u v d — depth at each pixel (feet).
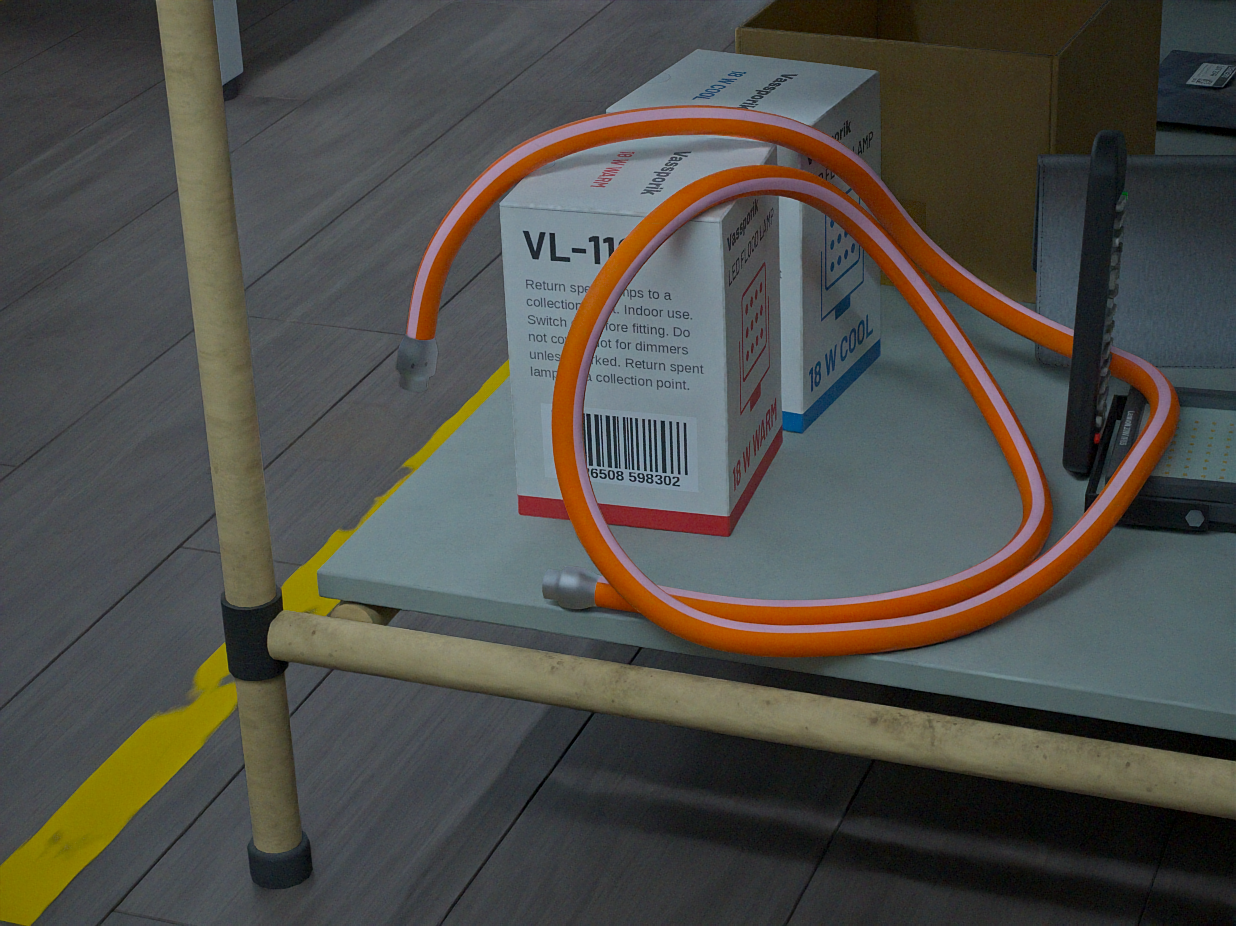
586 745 5.546
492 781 5.438
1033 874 5.081
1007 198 5.831
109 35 10.139
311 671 5.858
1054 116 5.710
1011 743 4.444
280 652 4.896
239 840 5.284
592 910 5.031
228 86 9.378
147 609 6.135
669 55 9.667
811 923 4.969
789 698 4.583
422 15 10.223
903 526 4.998
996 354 5.677
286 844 5.109
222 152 4.528
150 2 10.511
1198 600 4.709
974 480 5.156
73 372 7.346
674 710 4.637
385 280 7.857
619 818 5.302
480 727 5.625
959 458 5.243
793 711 4.567
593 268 4.825
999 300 5.407
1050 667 4.524
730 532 4.984
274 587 4.906
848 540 4.956
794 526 5.014
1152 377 5.154
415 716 5.674
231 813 5.370
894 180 5.922
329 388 7.188
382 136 8.996
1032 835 5.197
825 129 5.203
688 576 4.856
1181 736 5.493
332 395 7.147
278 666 4.946
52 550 6.413
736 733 4.620
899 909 4.998
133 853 5.258
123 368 7.358
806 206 5.181
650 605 4.602
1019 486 5.034
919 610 4.656
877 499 5.100
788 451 5.299
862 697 5.675
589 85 9.397
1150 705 4.428
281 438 6.921
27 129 9.195
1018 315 5.400
